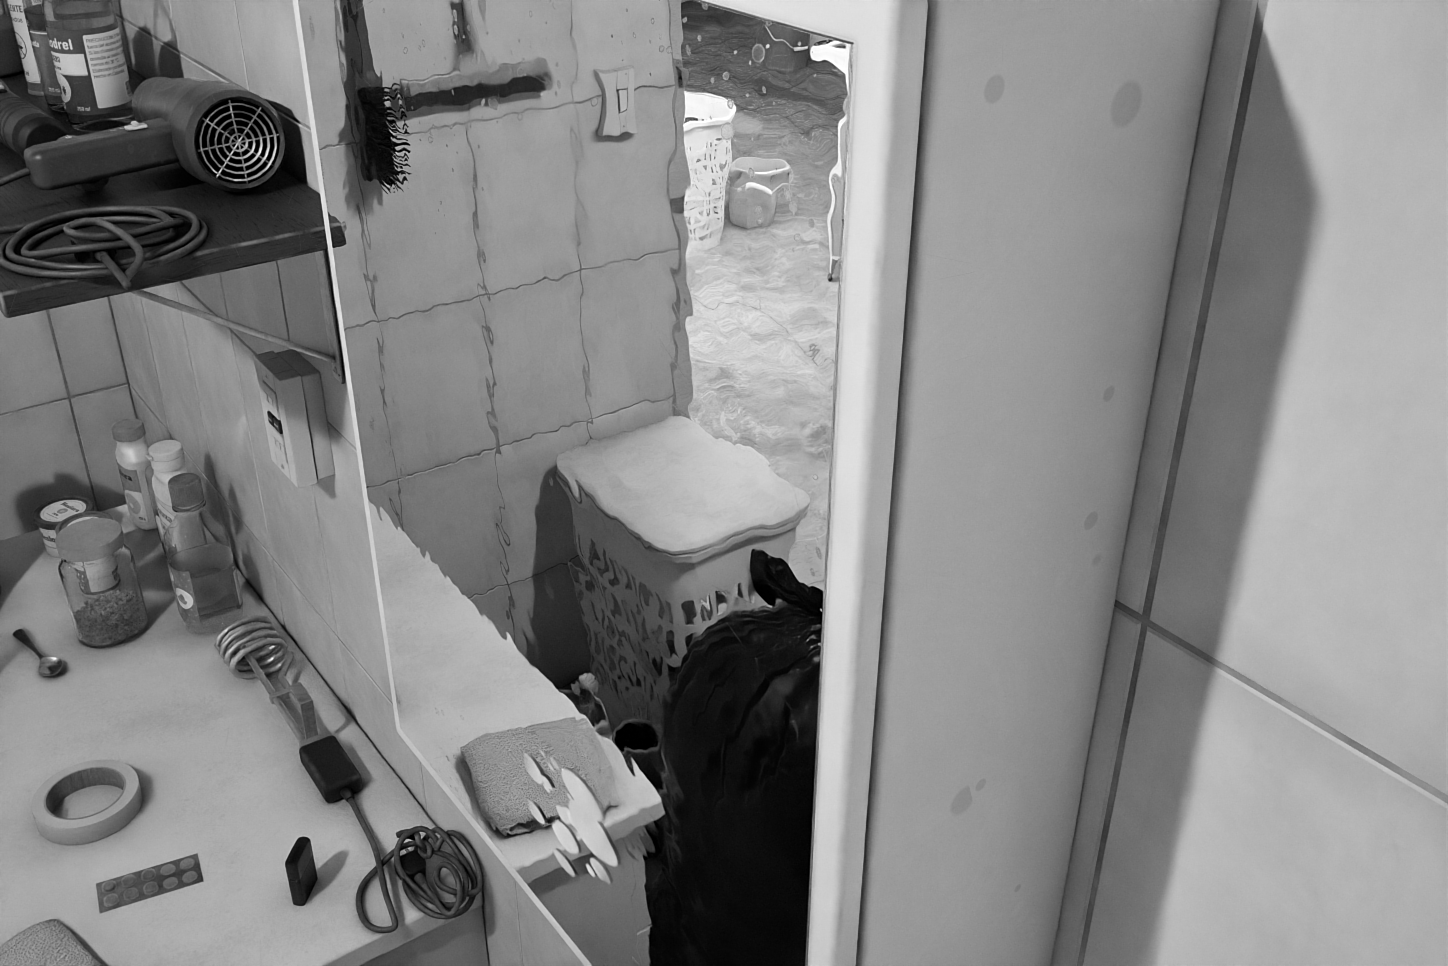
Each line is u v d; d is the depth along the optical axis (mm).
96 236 1009
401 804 1469
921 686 498
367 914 1337
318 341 1300
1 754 1538
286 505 1568
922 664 493
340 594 1492
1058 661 546
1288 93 433
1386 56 404
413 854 1382
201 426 1801
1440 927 477
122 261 1018
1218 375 485
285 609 1717
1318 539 471
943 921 578
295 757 1533
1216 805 545
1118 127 435
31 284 994
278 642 1657
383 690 1464
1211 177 464
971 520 475
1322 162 430
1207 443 497
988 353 443
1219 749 535
